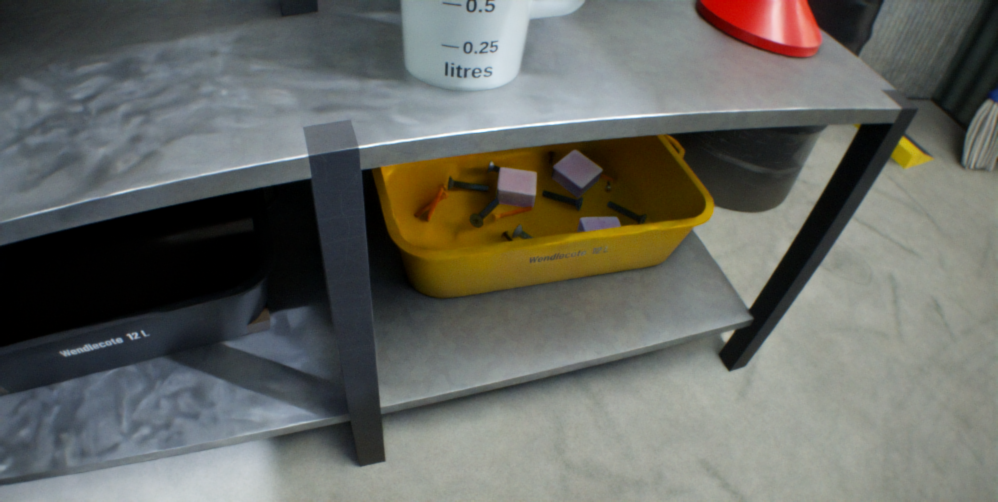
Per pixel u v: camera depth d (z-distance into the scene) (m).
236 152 0.377
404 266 0.798
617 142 0.969
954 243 1.104
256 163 0.370
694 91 0.448
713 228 1.079
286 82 0.434
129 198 0.359
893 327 0.938
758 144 0.979
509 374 0.727
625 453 0.789
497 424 0.816
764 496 0.744
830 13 0.753
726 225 1.087
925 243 1.095
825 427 0.810
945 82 1.494
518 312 0.787
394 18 0.509
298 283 0.811
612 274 0.834
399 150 0.392
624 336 0.766
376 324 0.770
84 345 0.645
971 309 0.975
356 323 0.528
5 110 0.427
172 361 0.726
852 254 1.055
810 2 0.751
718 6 0.531
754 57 0.504
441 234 0.869
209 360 0.729
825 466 0.769
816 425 0.813
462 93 0.426
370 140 0.385
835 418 0.820
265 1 0.540
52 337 0.605
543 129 0.407
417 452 0.787
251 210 0.855
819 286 0.995
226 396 0.698
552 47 0.481
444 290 0.773
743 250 1.045
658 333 0.770
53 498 0.718
